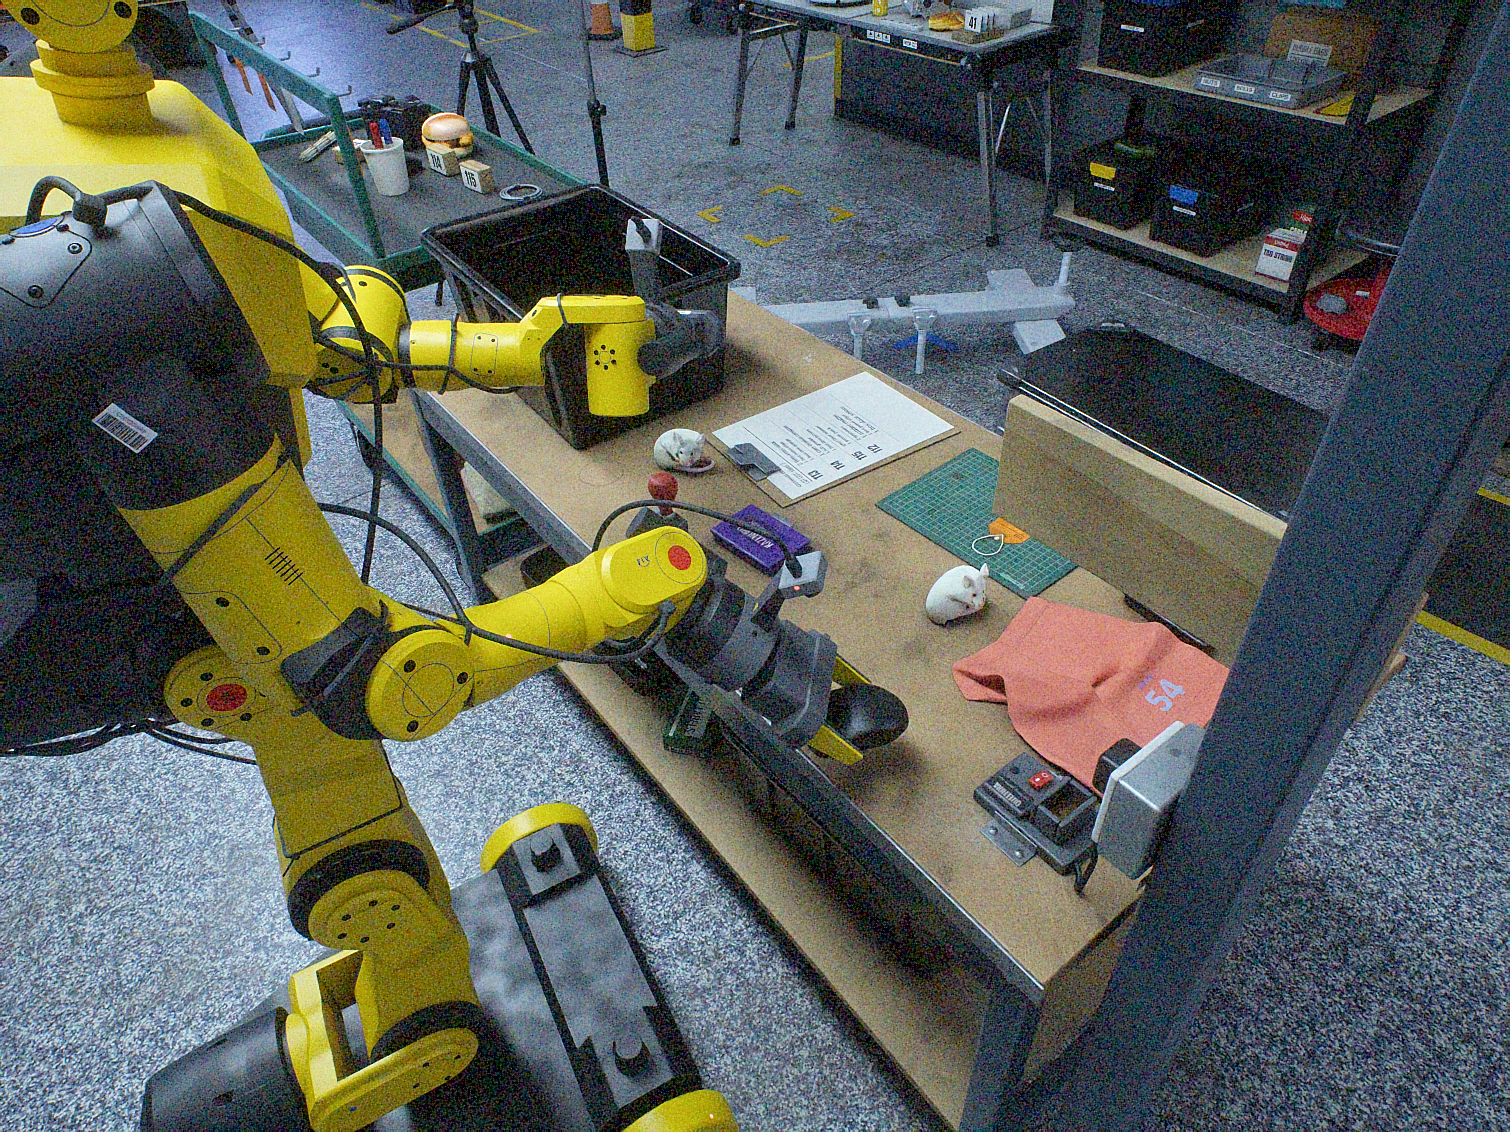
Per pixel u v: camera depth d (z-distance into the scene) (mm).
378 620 626
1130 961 834
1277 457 2066
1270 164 3402
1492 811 1806
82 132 610
